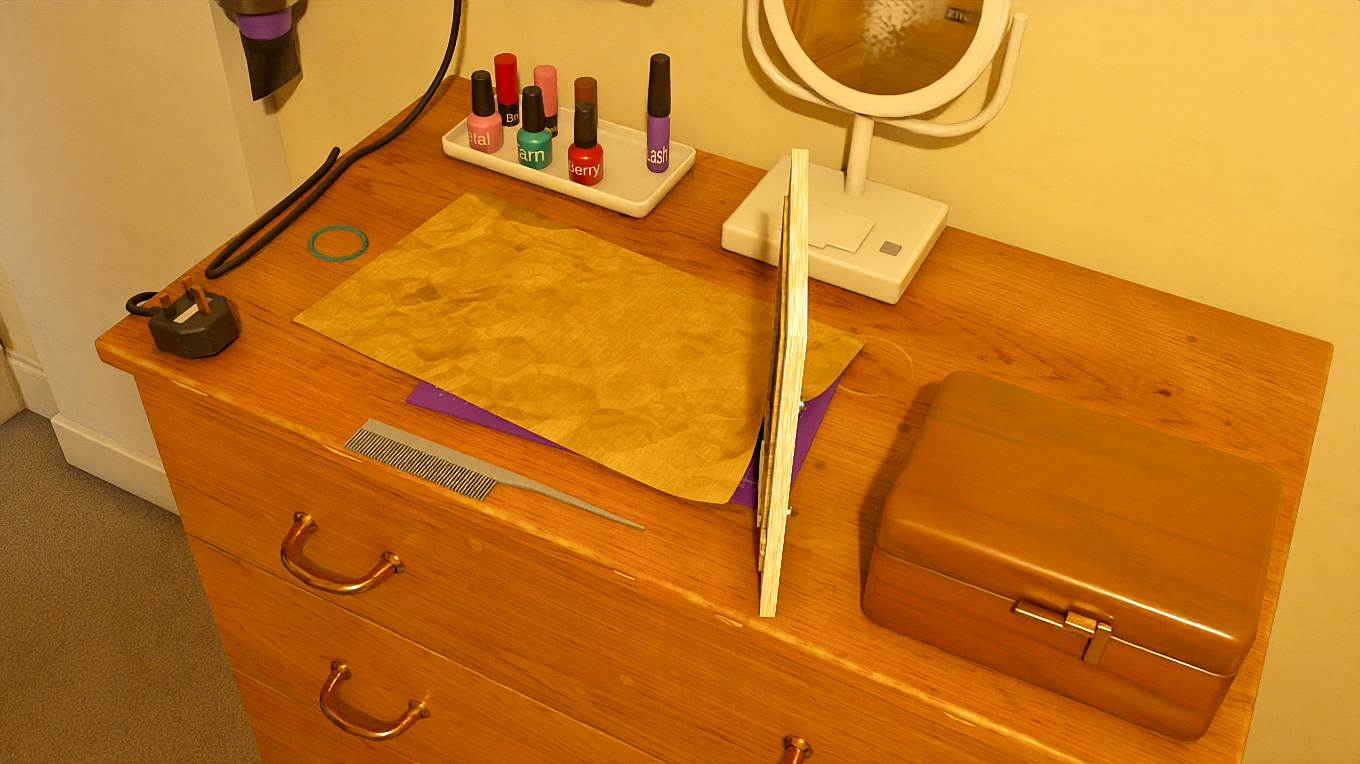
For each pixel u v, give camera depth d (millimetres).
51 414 2085
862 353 958
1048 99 995
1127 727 730
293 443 896
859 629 774
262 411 895
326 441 877
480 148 1126
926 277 1028
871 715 796
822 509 843
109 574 1871
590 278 1006
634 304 984
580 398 907
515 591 902
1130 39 939
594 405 902
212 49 1315
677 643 848
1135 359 963
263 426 901
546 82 1114
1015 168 1043
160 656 1770
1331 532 1110
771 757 877
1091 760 713
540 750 1026
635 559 808
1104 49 952
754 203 1050
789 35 992
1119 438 763
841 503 848
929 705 742
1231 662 670
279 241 1036
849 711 804
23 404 2107
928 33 942
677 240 1054
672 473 856
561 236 1049
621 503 842
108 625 1805
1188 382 946
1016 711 735
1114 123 982
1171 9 913
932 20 936
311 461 926
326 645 1093
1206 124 950
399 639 1025
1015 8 965
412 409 900
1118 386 940
